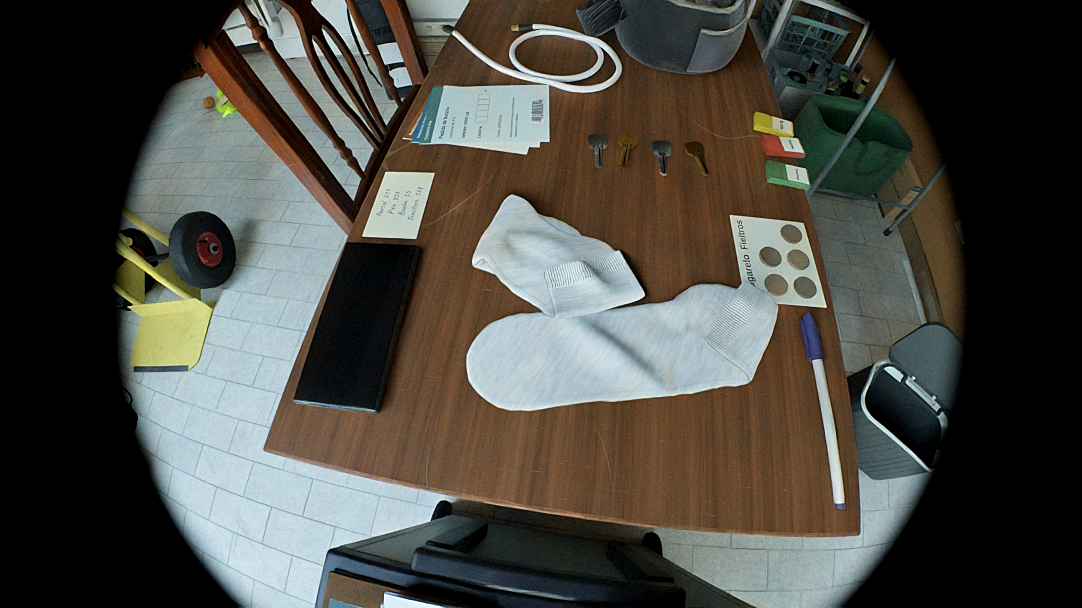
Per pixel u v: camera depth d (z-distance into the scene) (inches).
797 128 49.48
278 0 17.34
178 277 41.33
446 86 18.18
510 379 11.43
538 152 15.93
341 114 62.89
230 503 35.14
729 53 16.74
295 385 11.47
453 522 28.89
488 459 10.49
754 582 31.80
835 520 9.41
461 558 13.34
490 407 11.14
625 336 12.00
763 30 67.15
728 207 14.47
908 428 34.29
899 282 46.23
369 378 11.20
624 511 9.82
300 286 47.12
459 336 12.18
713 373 11.41
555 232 13.79
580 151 15.92
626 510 9.83
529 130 16.46
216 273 44.50
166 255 43.43
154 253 47.39
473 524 22.37
